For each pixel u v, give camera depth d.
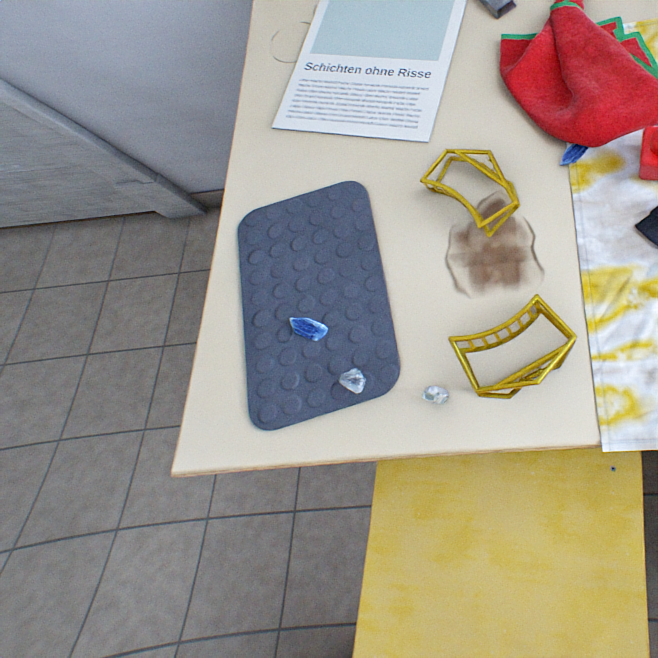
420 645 0.734
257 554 1.244
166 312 1.519
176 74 1.127
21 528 1.364
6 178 1.470
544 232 0.600
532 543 0.753
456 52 0.720
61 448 1.421
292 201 0.669
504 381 0.527
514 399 0.538
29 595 1.307
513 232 0.606
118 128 1.285
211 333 0.624
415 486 0.806
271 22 0.797
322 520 1.245
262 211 0.670
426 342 0.576
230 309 0.631
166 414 1.406
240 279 0.644
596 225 0.591
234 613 1.210
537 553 0.748
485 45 0.716
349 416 0.560
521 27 0.716
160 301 1.536
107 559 1.301
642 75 0.618
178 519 1.304
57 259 1.647
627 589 0.717
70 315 1.566
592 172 0.617
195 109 1.229
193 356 1.455
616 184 0.606
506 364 0.552
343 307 0.603
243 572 1.236
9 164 1.434
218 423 0.582
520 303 0.574
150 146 1.352
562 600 0.724
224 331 0.622
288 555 1.231
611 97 0.617
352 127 0.697
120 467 1.375
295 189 0.680
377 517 0.799
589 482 0.768
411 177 0.658
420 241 0.623
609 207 0.597
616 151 0.622
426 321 0.585
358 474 1.268
